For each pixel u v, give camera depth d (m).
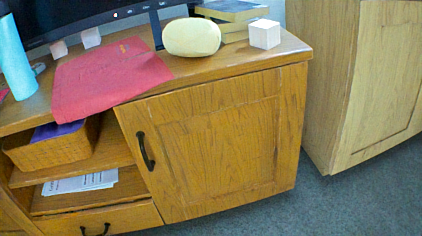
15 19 0.579
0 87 0.672
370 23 0.541
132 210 0.716
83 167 0.642
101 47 0.737
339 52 0.650
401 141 0.888
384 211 0.747
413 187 0.782
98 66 0.623
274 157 0.732
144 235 0.839
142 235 0.839
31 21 0.600
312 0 0.699
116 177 0.765
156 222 0.772
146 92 0.522
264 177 0.768
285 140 0.695
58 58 0.750
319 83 0.802
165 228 0.857
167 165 0.647
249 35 0.584
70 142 0.616
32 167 0.637
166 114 0.564
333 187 0.888
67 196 0.729
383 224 0.708
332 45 0.674
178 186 0.708
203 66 0.541
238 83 0.563
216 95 0.567
